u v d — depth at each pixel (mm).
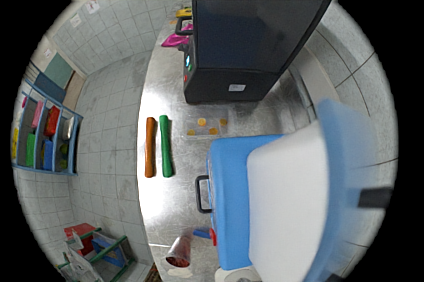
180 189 371
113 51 1326
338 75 158
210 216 354
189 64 314
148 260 957
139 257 956
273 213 75
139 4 654
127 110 1352
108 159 1218
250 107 434
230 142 149
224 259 117
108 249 621
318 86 238
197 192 286
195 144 401
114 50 1316
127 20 853
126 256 936
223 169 141
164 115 390
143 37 1295
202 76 291
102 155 1225
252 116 426
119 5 510
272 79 297
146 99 435
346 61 100
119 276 492
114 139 1271
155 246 320
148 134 378
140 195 362
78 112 1359
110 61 1516
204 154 395
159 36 539
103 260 669
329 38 114
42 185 450
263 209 92
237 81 317
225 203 133
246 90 363
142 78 1460
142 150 394
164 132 381
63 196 888
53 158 673
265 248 75
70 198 1038
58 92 1171
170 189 370
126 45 1327
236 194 135
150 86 448
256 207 107
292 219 51
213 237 160
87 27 526
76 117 1189
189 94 370
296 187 53
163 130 381
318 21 62
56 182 804
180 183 375
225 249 120
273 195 78
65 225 662
